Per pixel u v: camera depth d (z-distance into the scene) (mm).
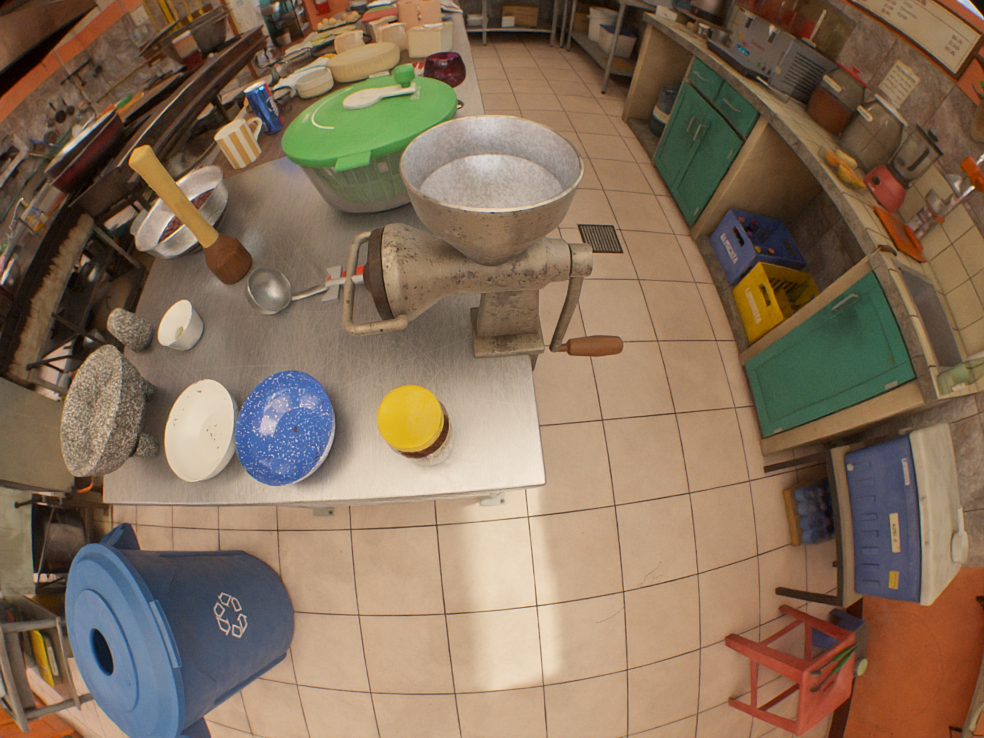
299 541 1227
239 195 524
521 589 1190
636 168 1716
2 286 468
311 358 427
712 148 1136
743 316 1370
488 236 196
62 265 812
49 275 740
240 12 1475
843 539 808
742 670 1068
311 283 456
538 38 2390
